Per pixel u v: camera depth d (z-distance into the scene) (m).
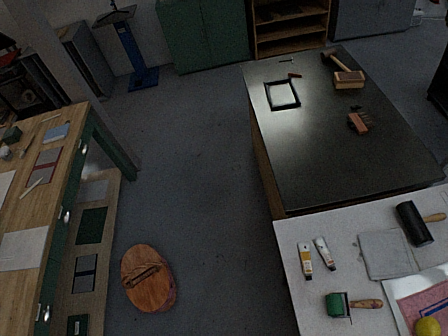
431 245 0.801
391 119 1.163
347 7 2.787
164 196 2.230
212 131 2.608
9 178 1.415
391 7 2.795
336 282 0.804
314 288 0.808
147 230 2.059
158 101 3.093
